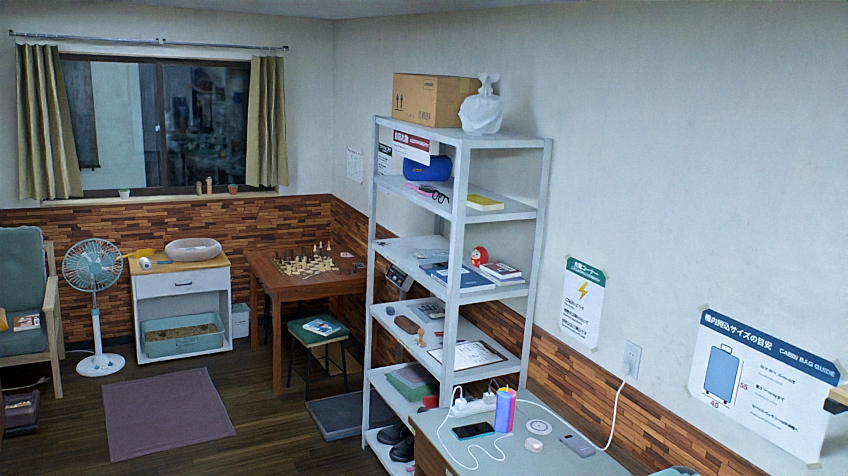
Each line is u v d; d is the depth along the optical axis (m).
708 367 1.828
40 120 3.730
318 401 3.680
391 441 3.231
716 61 1.746
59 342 4.079
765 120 1.631
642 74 1.986
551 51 2.370
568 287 2.362
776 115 1.604
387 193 3.831
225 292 4.288
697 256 1.852
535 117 2.487
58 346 4.082
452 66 3.030
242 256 4.590
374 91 3.897
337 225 4.686
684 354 1.922
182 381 3.925
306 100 4.506
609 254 2.178
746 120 1.679
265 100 4.277
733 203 1.733
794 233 1.585
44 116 3.658
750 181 1.682
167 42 3.918
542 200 2.433
